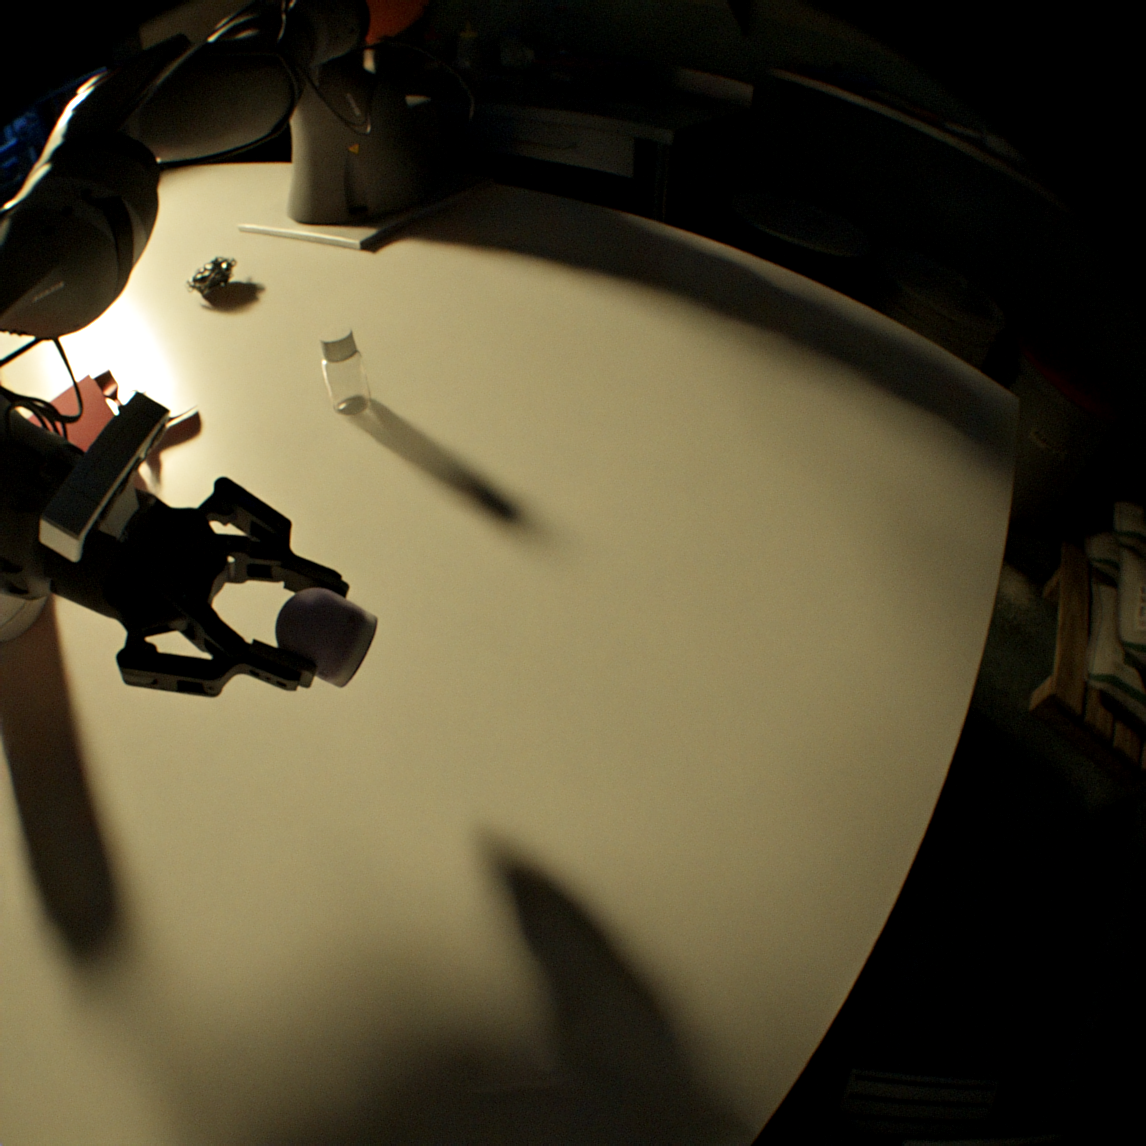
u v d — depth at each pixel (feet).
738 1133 0.958
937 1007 3.248
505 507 1.665
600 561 1.572
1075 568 4.369
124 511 1.014
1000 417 1.874
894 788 1.264
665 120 3.592
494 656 1.464
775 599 1.504
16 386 2.283
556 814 1.291
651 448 1.752
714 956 1.137
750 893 1.190
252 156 5.413
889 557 1.555
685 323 2.067
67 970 1.136
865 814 1.243
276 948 1.179
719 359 1.959
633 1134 0.980
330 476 1.755
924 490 1.674
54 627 1.576
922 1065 3.068
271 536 1.235
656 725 1.369
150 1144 0.955
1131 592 3.297
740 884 1.200
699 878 1.213
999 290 4.048
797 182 4.630
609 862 1.240
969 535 1.590
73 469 0.859
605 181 5.879
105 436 0.899
